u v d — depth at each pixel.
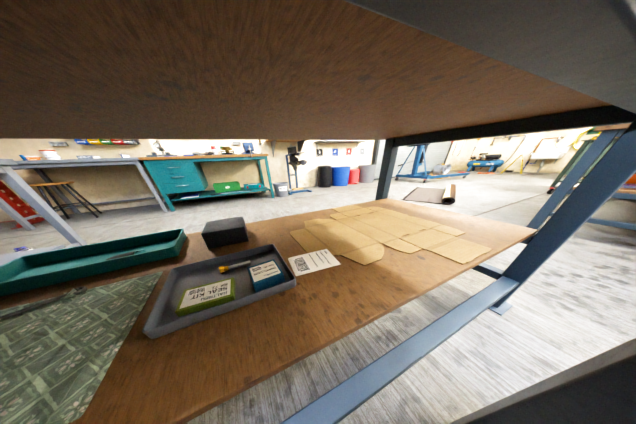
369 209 0.771
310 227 0.597
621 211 1.484
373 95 0.230
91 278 0.376
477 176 4.029
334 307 0.274
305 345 0.220
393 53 0.138
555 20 0.070
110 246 0.490
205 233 0.455
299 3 0.090
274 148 2.814
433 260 0.383
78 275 0.372
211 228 0.484
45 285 0.355
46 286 0.357
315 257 0.411
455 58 0.150
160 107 0.238
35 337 0.246
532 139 4.151
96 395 0.181
